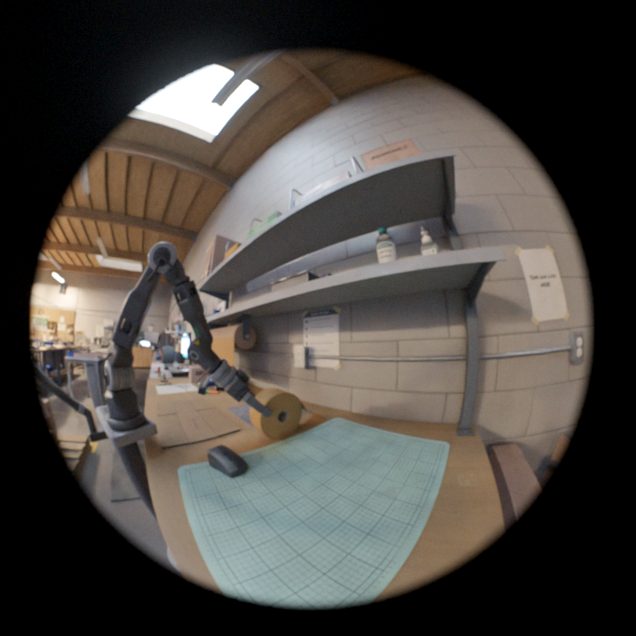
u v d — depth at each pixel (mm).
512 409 272
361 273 384
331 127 873
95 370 1110
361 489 238
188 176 1887
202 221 3426
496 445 278
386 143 584
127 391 250
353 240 748
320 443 444
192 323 366
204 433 420
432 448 321
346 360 743
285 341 996
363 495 219
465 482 156
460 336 453
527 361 260
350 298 627
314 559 82
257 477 276
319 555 90
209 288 1279
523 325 281
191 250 4042
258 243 712
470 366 382
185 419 480
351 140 745
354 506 192
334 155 842
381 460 328
